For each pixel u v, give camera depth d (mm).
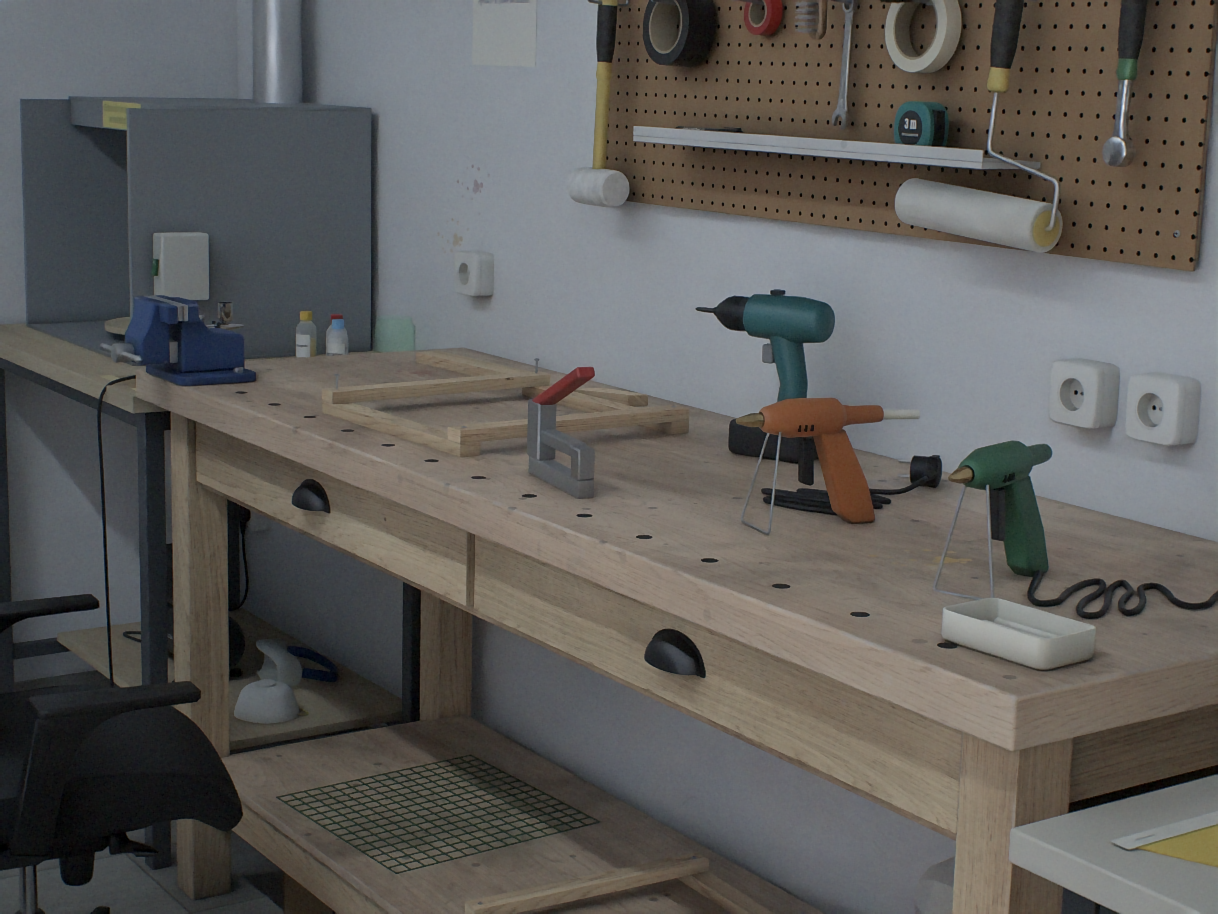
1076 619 1926
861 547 2194
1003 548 2207
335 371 3322
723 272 2990
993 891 1788
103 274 4193
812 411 2246
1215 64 2219
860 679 1845
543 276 3407
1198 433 2282
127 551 4415
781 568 2092
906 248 2657
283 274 3782
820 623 1890
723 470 2592
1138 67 2281
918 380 2659
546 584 2396
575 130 3288
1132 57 2229
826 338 2634
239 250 3724
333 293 3847
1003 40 2362
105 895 3424
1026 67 2423
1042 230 2329
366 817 3137
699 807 3158
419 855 2998
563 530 2249
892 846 2782
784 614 1931
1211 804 1727
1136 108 2288
